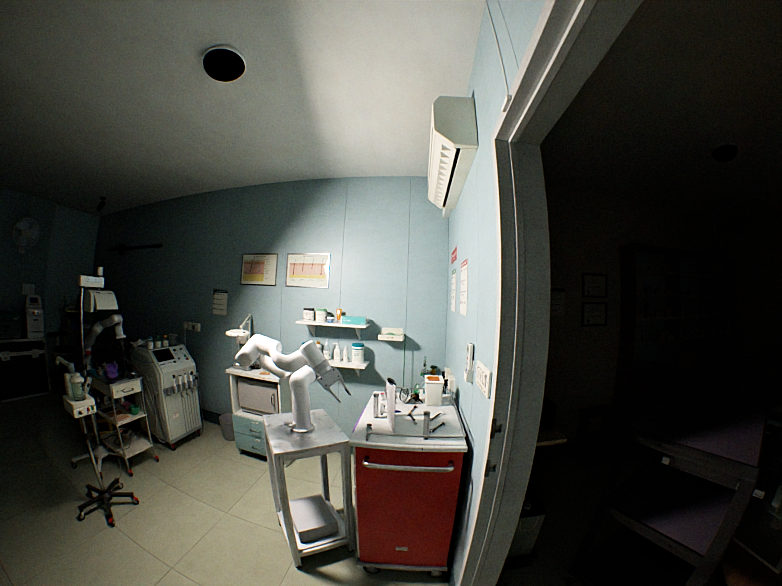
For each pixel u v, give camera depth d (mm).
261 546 982
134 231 2613
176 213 2556
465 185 1414
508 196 760
